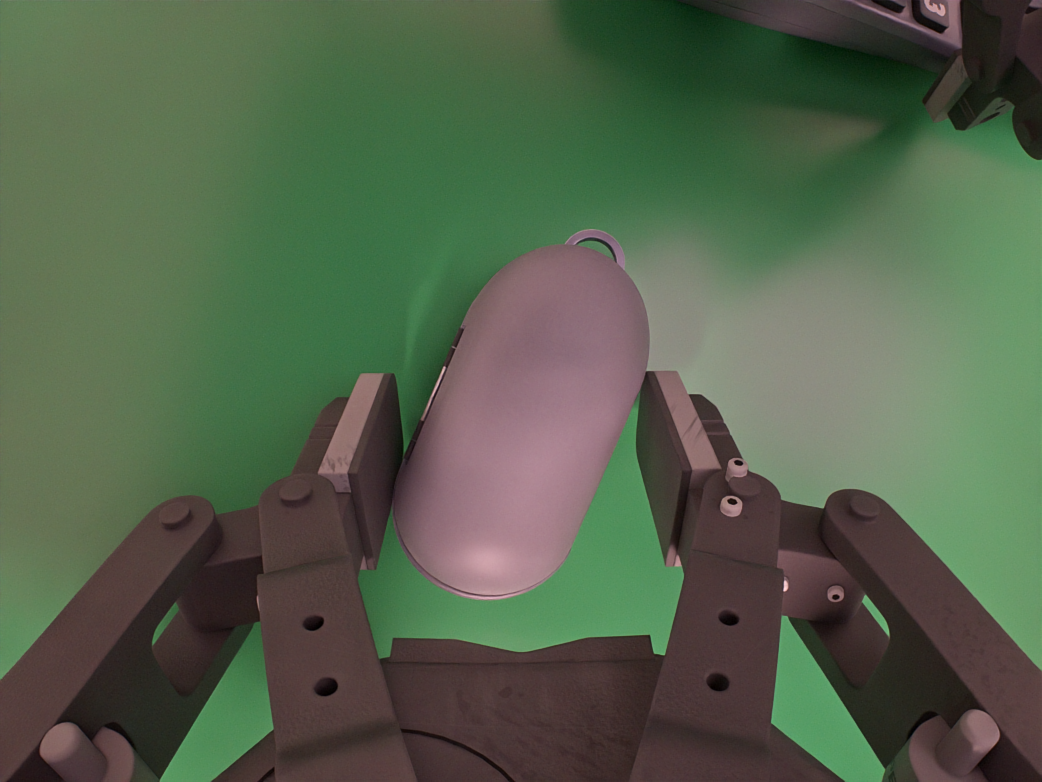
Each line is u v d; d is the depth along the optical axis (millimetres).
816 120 151
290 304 145
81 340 142
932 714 69
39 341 141
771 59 151
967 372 152
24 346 141
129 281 143
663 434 114
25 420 141
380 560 145
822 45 151
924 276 152
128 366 142
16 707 56
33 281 141
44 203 141
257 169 144
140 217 143
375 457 113
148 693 72
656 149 149
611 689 65
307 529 86
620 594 148
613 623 148
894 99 152
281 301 144
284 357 144
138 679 70
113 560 78
